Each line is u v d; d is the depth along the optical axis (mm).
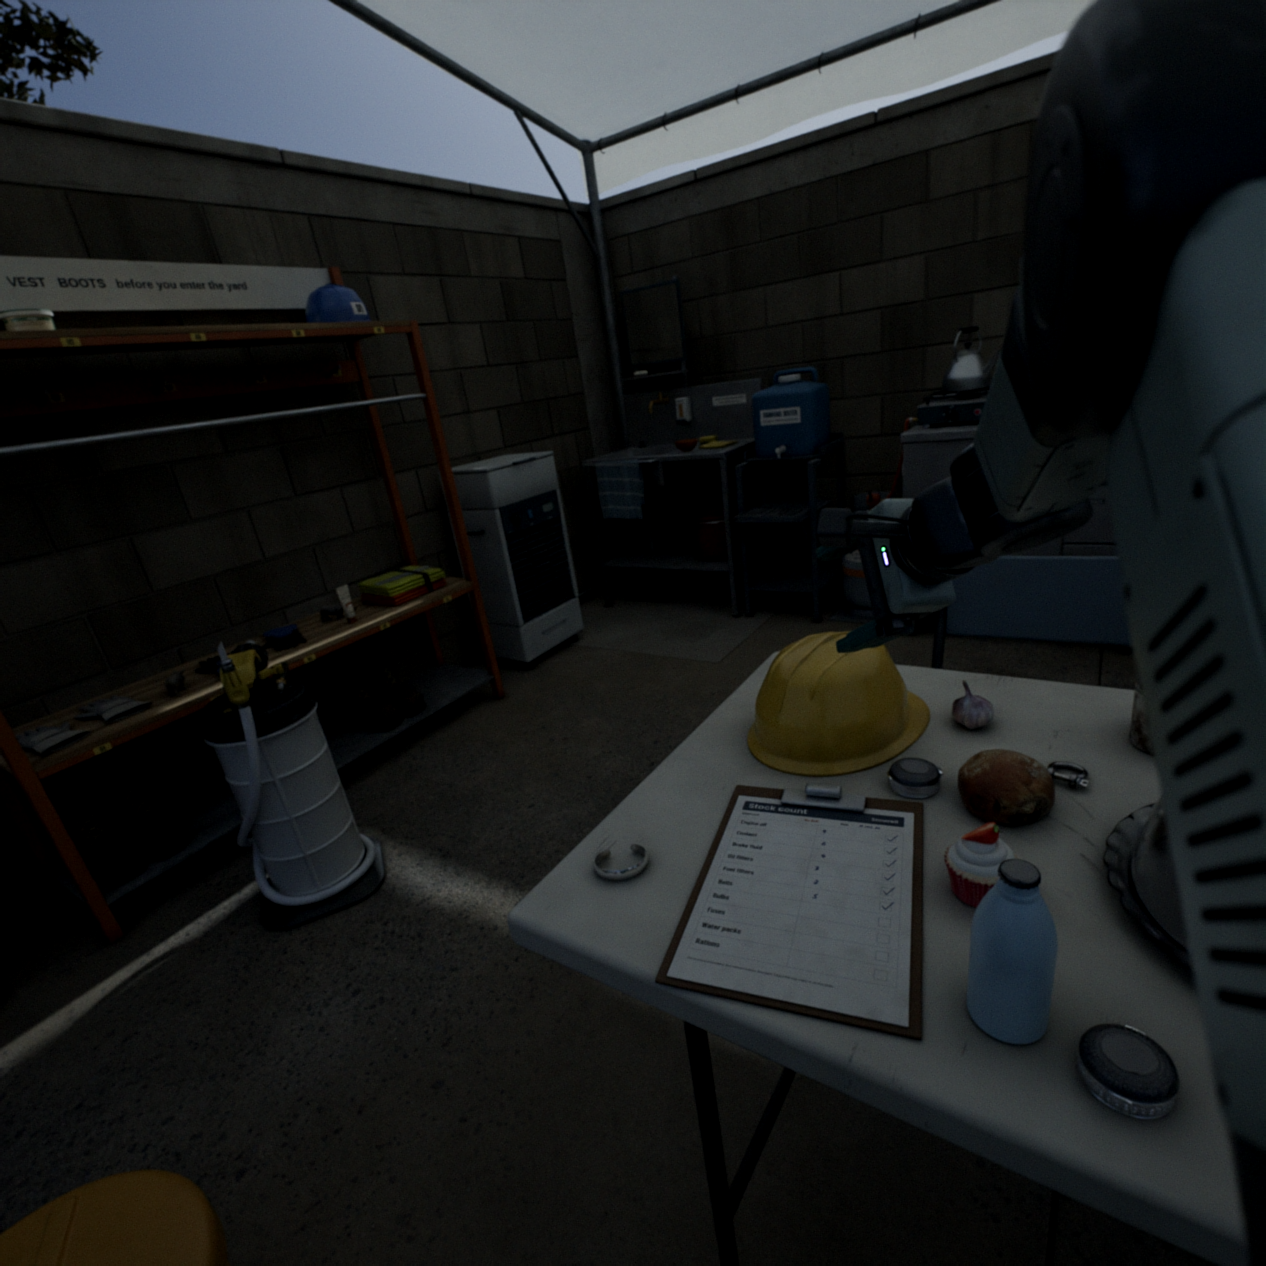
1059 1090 501
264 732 1720
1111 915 638
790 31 2797
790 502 3552
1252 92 126
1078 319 163
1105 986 572
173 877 2162
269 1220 1190
